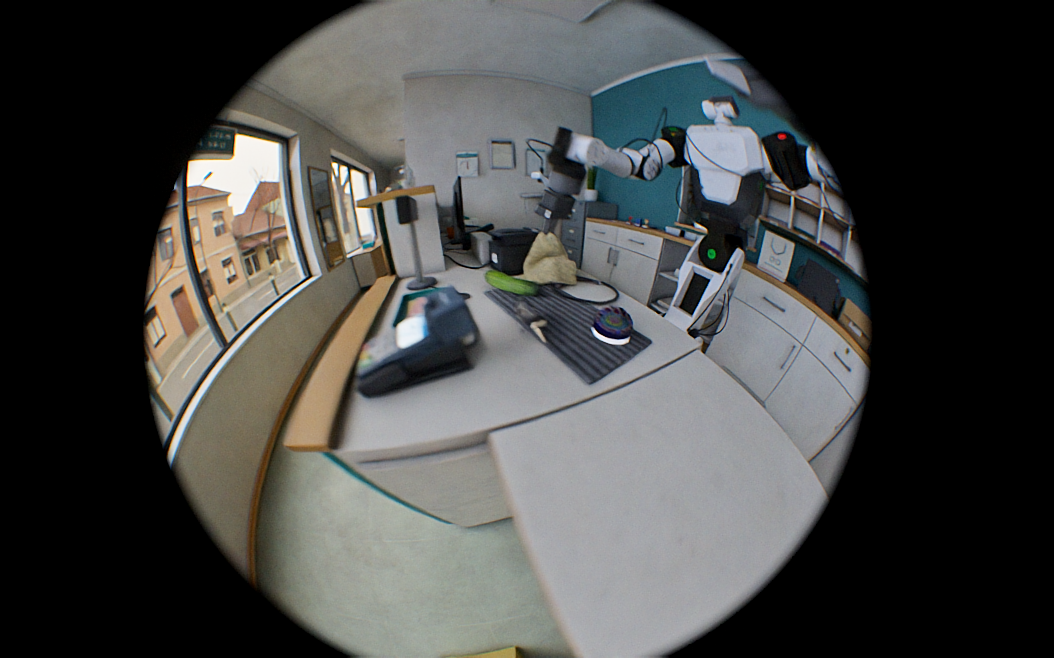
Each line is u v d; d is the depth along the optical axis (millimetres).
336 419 205
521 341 358
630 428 205
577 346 334
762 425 147
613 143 1511
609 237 1597
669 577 59
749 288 614
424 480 232
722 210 347
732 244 384
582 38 447
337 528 464
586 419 223
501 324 407
